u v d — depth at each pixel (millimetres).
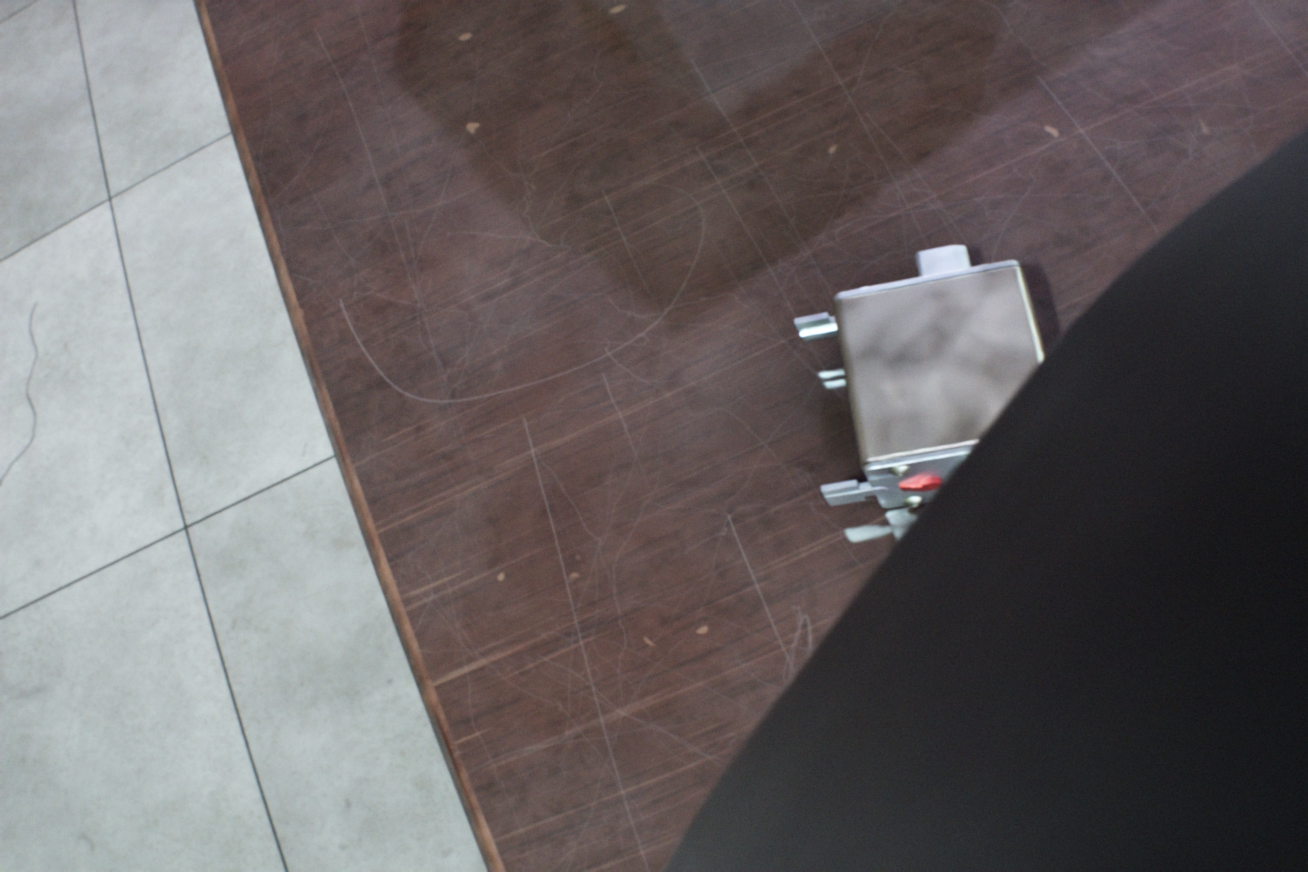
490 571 344
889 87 372
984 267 306
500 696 328
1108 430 51
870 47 381
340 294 399
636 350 359
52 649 1479
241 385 1557
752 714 308
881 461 294
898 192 356
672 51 402
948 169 355
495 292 382
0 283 1778
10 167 1886
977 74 366
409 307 389
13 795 1411
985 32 371
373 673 1343
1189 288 57
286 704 1357
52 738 1427
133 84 1876
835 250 355
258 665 1387
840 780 51
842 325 310
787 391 341
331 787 1302
